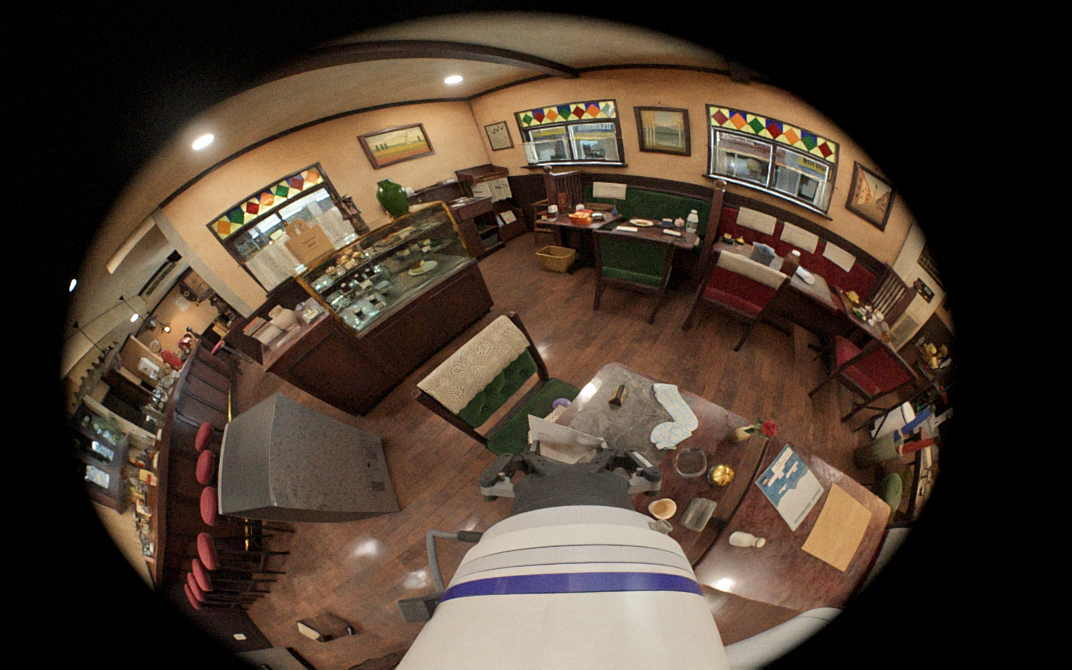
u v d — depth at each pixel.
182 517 0.462
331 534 1.090
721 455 0.537
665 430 0.609
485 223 2.678
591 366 1.556
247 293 1.435
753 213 1.130
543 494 0.116
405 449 1.434
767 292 0.892
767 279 0.821
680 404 0.665
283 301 1.769
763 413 1.060
